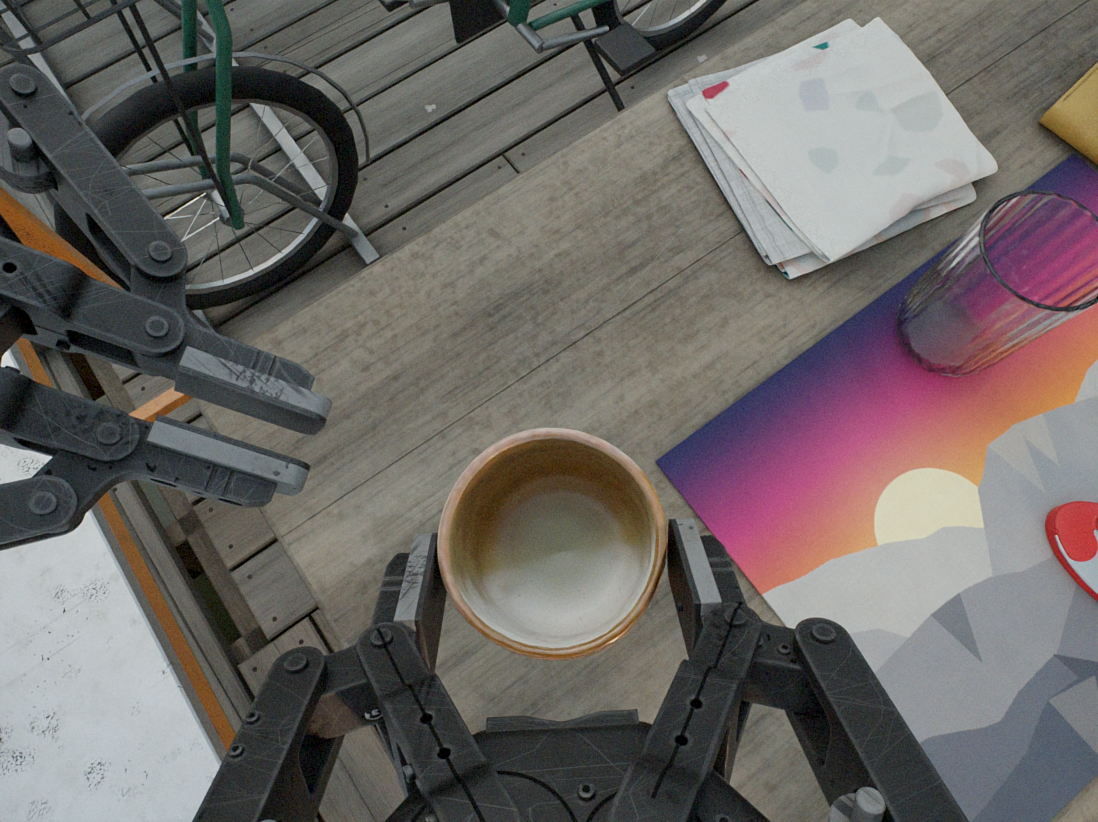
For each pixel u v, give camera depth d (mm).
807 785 358
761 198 454
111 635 434
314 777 155
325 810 1123
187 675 444
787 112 470
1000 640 376
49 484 152
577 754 136
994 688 369
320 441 416
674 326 437
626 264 450
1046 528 392
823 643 155
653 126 483
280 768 136
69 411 156
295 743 143
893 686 370
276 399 179
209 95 980
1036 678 370
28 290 153
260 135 1524
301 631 1208
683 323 437
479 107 1542
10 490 148
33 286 153
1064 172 466
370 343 435
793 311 439
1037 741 361
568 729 141
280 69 1578
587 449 204
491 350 433
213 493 172
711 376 426
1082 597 383
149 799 406
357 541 398
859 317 435
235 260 1430
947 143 460
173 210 1477
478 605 207
